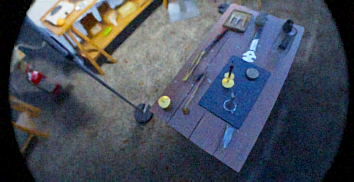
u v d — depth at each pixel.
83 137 1.622
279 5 1.945
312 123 1.256
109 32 1.843
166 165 1.344
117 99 1.756
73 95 1.919
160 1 2.447
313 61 1.501
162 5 2.377
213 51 0.844
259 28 0.816
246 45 0.821
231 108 0.669
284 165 1.173
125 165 1.408
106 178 1.382
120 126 1.596
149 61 1.912
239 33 0.866
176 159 1.355
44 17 1.454
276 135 1.277
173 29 2.090
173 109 0.738
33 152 1.662
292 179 1.100
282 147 1.228
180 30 2.045
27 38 3.056
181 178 1.291
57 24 1.246
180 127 0.693
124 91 1.804
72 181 1.421
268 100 0.670
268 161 1.204
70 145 1.606
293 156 1.171
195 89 0.762
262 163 1.208
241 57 0.793
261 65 0.751
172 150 1.401
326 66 1.442
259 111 0.657
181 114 0.719
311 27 1.695
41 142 1.696
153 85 1.744
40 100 2.026
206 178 1.239
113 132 1.579
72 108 1.824
